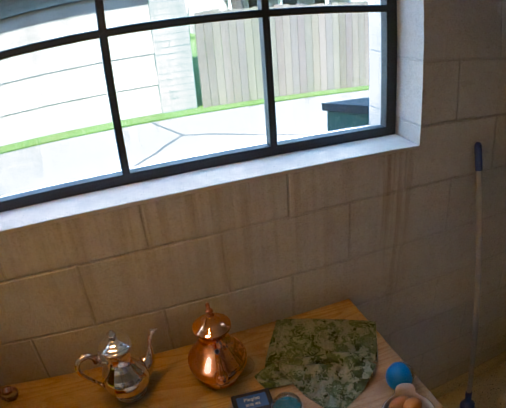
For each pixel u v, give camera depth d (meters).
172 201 1.141
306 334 1.344
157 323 1.275
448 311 1.747
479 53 1.285
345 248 1.403
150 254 1.179
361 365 1.173
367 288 1.512
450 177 1.444
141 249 1.164
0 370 1.154
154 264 1.195
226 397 1.142
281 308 1.412
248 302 1.357
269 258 1.317
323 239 1.358
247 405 1.093
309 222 1.314
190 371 1.236
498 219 1.632
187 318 1.304
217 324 1.111
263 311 1.392
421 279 1.597
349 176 1.297
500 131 1.449
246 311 1.369
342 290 1.473
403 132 1.410
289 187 1.243
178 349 1.321
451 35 1.224
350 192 1.322
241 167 1.259
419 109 1.302
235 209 1.213
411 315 1.664
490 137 1.442
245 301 1.351
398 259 1.509
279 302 1.399
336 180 1.287
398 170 1.352
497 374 2.093
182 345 1.339
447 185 1.454
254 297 1.357
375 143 1.373
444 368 1.932
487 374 2.108
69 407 1.110
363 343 1.285
